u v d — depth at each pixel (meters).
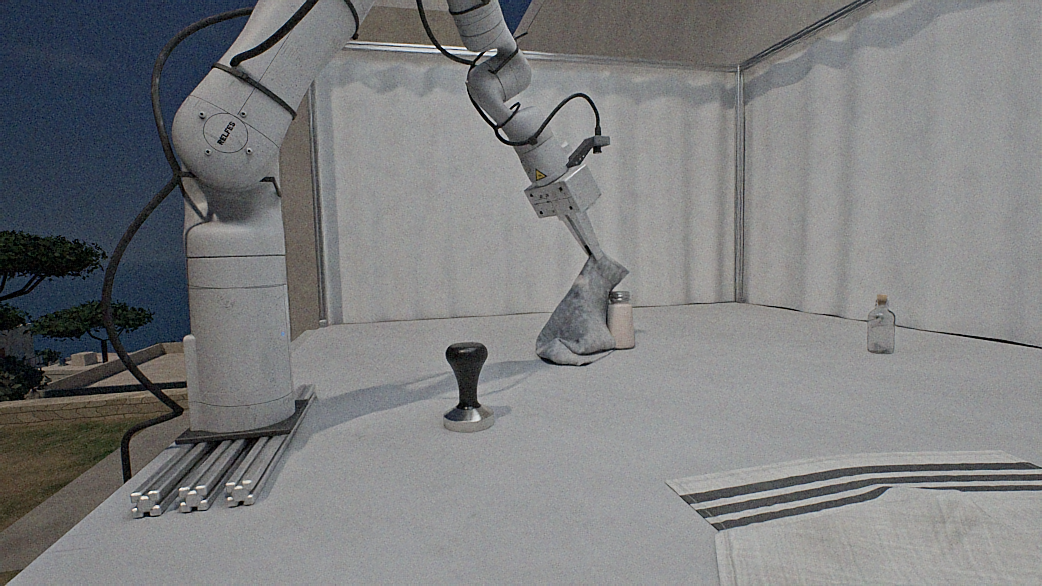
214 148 0.457
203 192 0.522
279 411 0.519
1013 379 0.687
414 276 1.443
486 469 0.456
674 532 0.348
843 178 1.272
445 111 1.427
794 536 0.318
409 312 1.441
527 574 0.308
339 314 1.407
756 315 1.352
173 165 0.471
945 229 1.028
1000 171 0.937
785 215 1.473
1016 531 0.332
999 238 0.946
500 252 1.488
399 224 1.422
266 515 0.384
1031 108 0.879
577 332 0.899
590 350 0.891
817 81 1.321
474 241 1.474
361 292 1.405
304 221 4.905
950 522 0.314
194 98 0.455
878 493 0.386
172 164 0.470
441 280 1.458
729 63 1.741
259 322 0.499
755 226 1.585
